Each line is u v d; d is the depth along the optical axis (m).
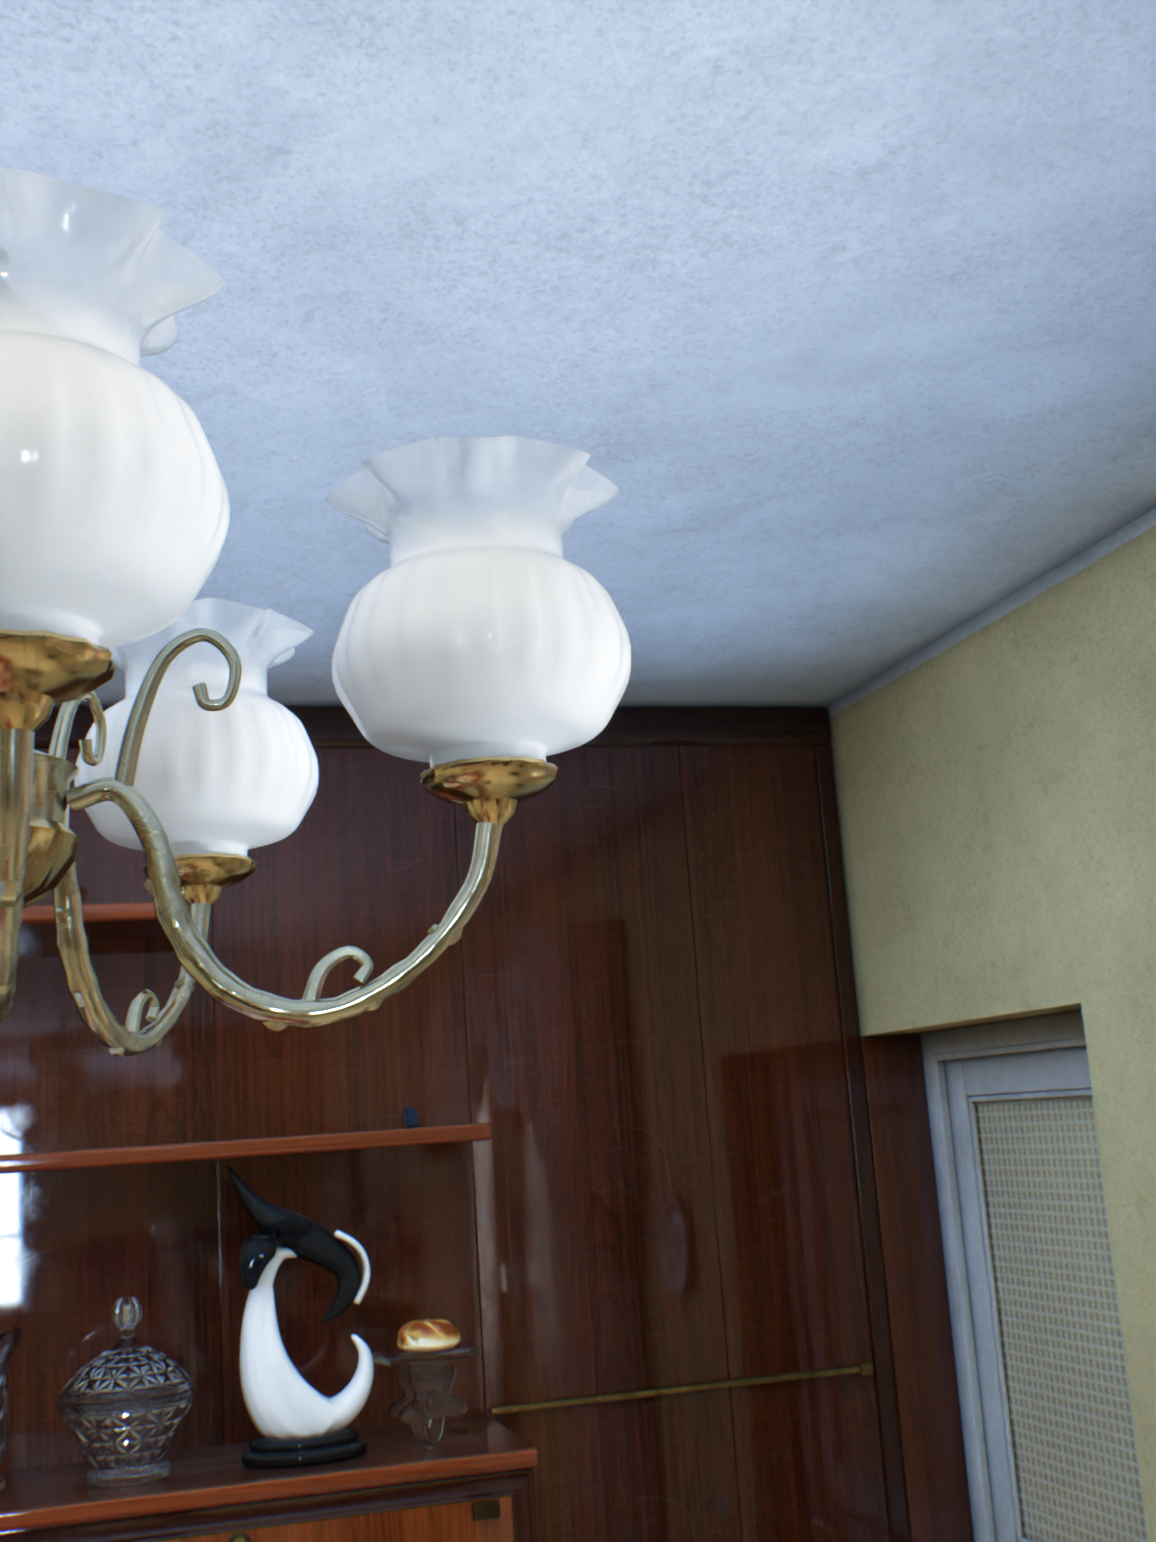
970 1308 3.168
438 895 3.133
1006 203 1.531
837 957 3.307
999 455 2.136
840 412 1.970
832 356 1.820
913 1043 3.306
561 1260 3.047
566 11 1.225
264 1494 2.507
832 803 3.376
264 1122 2.963
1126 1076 2.445
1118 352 1.858
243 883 3.043
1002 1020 3.006
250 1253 2.674
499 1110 3.076
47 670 0.562
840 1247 3.190
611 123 1.367
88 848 2.984
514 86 1.309
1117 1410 2.748
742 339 1.766
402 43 1.249
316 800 3.111
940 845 2.975
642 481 2.143
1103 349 1.848
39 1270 2.815
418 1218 2.997
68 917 0.869
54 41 1.220
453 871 3.150
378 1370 2.923
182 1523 2.479
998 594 2.732
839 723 3.373
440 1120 3.044
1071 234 1.594
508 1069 3.097
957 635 2.913
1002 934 2.775
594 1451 2.989
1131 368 1.902
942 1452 3.143
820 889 3.338
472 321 1.687
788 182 1.472
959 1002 2.914
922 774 3.038
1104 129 1.422
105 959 2.951
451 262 1.569
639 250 1.570
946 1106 3.243
